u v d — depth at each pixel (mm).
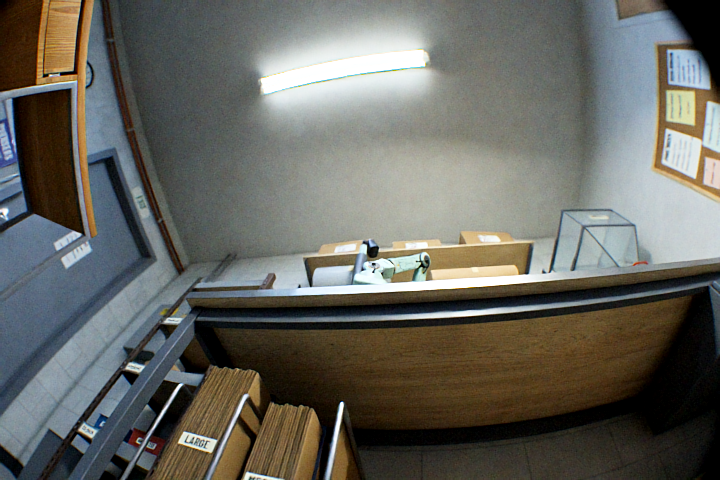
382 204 2249
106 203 1940
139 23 1654
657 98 759
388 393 846
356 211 2319
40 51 376
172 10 1595
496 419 855
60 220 847
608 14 841
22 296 1201
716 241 568
